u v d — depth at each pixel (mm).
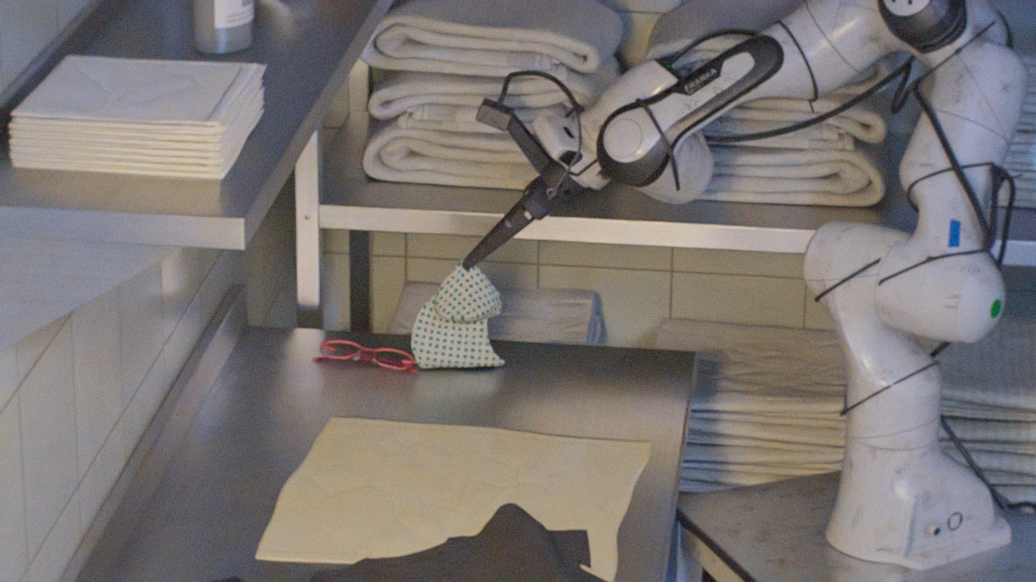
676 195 3550
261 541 3240
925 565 3374
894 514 3372
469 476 3412
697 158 3534
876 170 3834
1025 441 3888
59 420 2995
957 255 3254
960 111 3302
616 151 3465
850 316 3334
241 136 2666
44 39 2854
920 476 3373
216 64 2739
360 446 3488
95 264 2620
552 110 3865
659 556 3221
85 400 3099
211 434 3516
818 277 3352
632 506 3342
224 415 3571
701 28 3835
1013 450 3896
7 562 2827
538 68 3821
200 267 3643
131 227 2496
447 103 3874
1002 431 3887
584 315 4134
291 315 4298
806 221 3797
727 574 3418
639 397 3643
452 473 3419
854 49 3447
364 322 4336
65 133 2585
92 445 3140
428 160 3910
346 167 3977
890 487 3368
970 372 3986
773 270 4272
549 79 3632
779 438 3934
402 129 3897
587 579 3154
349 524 3286
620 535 3270
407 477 3407
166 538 3246
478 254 3667
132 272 2618
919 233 3284
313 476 3405
